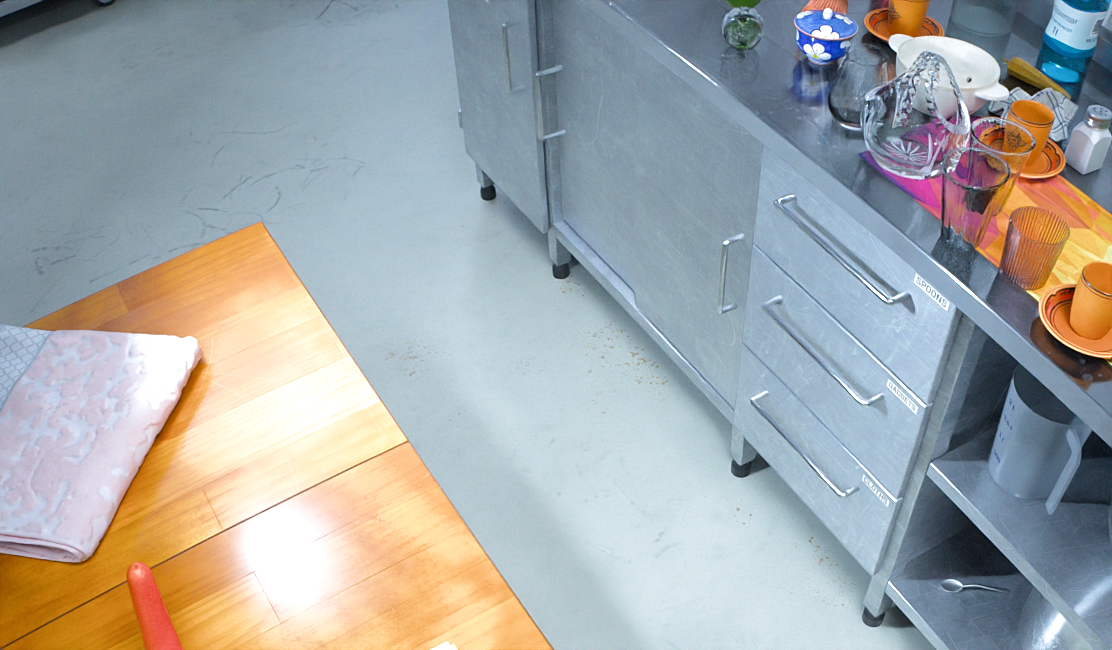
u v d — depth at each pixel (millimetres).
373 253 2583
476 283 2540
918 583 1953
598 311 2510
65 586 1139
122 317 1369
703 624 2077
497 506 2190
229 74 3026
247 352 1342
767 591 2126
